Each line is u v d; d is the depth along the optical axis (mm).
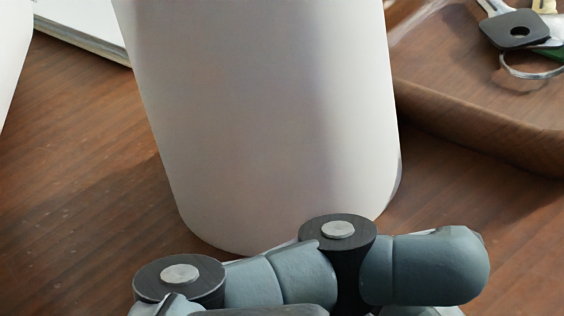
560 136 296
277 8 247
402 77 358
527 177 313
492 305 275
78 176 354
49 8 436
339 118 277
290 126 271
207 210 301
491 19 365
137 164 354
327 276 154
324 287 154
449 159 326
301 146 276
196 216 308
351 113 279
